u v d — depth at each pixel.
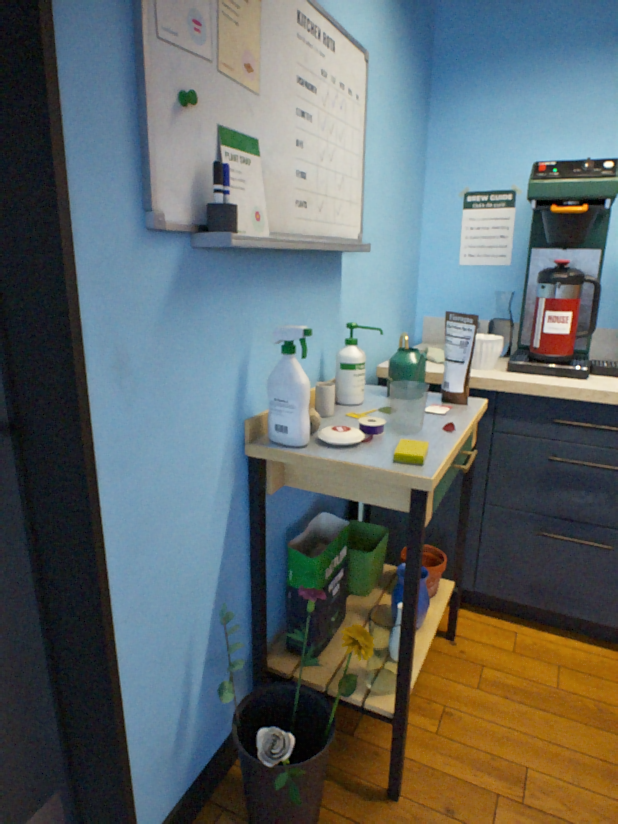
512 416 1.793
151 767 1.107
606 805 1.316
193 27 0.896
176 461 1.048
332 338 1.648
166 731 1.139
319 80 1.317
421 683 1.705
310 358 1.527
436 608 1.691
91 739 1.038
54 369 0.817
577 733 1.524
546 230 1.794
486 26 2.066
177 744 1.184
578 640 1.904
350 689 1.176
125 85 0.808
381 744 1.486
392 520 2.089
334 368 1.695
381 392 1.726
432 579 1.705
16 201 0.765
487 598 2.061
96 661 0.962
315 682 1.388
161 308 0.950
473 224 2.265
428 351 2.122
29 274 0.790
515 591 1.941
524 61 2.041
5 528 0.904
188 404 1.057
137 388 0.924
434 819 1.283
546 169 1.701
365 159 1.689
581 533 1.788
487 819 1.283
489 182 2.202
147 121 0.833
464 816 1.290
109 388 0.867
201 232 0.978
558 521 1.812
